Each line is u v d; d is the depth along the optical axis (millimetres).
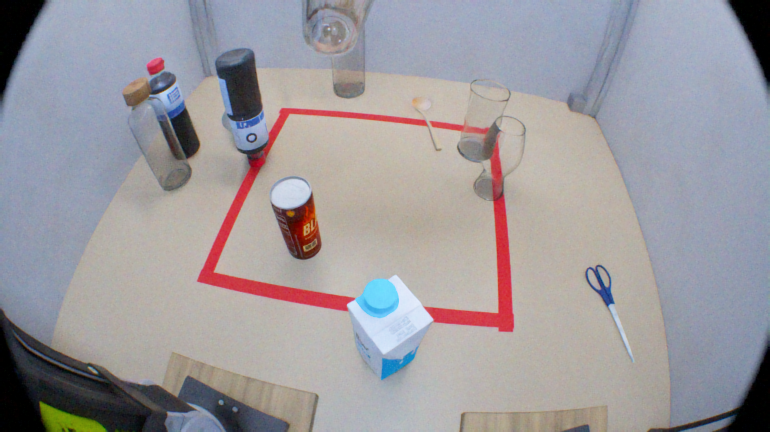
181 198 555
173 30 625
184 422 195
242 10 704
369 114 710
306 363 400
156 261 473
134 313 414
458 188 589
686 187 414
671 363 374
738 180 274
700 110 361
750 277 226
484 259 503
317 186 581
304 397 358
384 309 297
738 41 189
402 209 556
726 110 287
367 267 490
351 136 664
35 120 290
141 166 606
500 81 792
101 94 459
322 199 563
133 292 435
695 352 321
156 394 210
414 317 307
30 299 299
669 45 419
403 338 294
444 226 538
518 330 434
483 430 337
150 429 144
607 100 701
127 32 474
